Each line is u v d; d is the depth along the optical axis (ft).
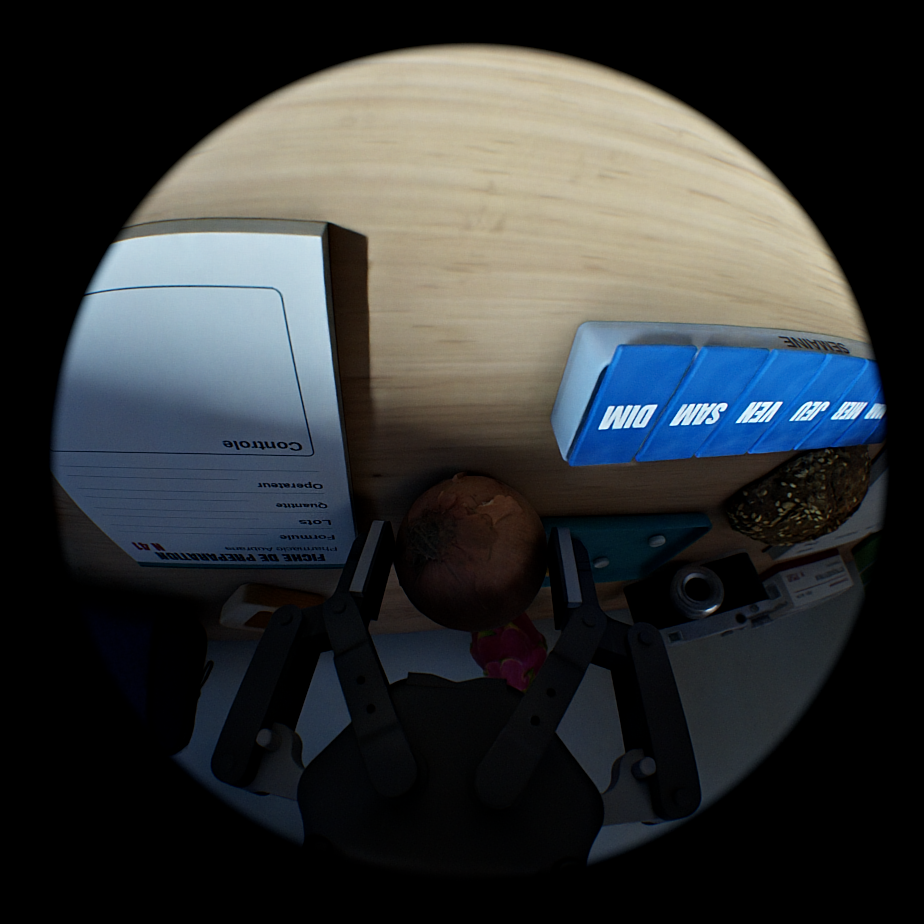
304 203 0.285
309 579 0.929
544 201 0.308
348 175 0.273
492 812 0.264
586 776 0.290
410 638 1.502
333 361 0.383
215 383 0.377
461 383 0.468
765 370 0.381
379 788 0.261
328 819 0.258
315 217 0.296
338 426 0.454
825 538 1.119
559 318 0.408
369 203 0.293
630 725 0.350
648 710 0.321
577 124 0.258
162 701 0.767
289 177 0.267
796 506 0.738
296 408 0.422
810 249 0.348
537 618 1.558
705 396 0.406
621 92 0.236
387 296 0.365
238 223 0.276
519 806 0.269
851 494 0.691
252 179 0.262
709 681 1.476
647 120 0.255
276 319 0.331
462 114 0.248
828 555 1.457
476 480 0.558
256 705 0.328
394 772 0.270
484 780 0.266
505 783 0.264
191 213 0.271
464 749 0.306
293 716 0.375
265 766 0.303
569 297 0.388
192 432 0.428
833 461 0.675
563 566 0.457
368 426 0.511
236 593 0.918
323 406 0.425
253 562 0.736
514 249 0.341
